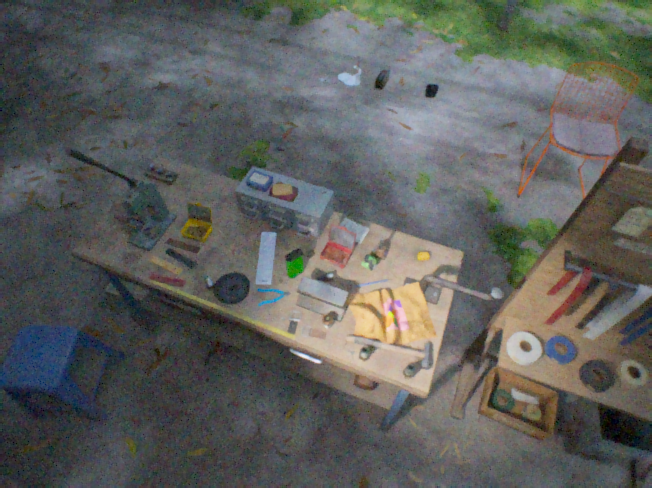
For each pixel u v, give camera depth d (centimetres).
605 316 144.2
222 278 162.1
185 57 401.9
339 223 179.6
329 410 212.3
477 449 201.8
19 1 472.0
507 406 210.7
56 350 183.4
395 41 421.0
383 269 166.1
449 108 357.6
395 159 320.1
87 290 251.8
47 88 372.5
